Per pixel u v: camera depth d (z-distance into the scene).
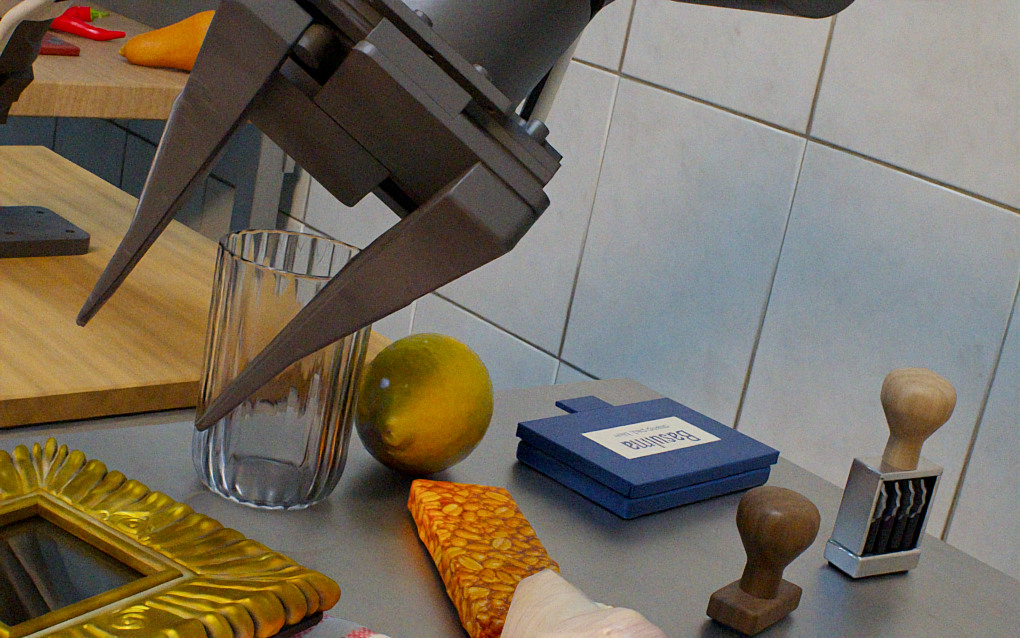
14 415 0.683
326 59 0.440
